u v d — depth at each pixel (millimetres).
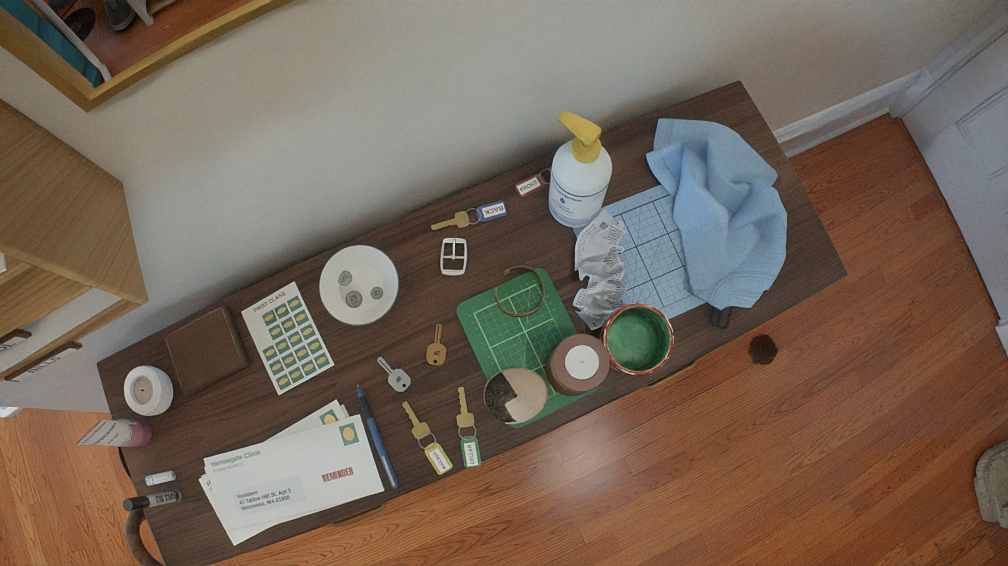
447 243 841
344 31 487
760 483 1518
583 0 594
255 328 819
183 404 796
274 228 782
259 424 790
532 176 862
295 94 538
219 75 460
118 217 485
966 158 1520
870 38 1067
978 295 1623
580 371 696
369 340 816
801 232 844
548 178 864
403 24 515
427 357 808
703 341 811
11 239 311
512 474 1537
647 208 850
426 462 779
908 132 1747
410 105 653
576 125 660
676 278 828
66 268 370
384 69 568
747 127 882
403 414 793
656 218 847
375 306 815
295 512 756
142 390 758
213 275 825
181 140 512
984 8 1189
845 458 1524
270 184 671
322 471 769
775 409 1562
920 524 1467
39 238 345
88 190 441
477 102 713
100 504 1504
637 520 1505
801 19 849
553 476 1534
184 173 563
